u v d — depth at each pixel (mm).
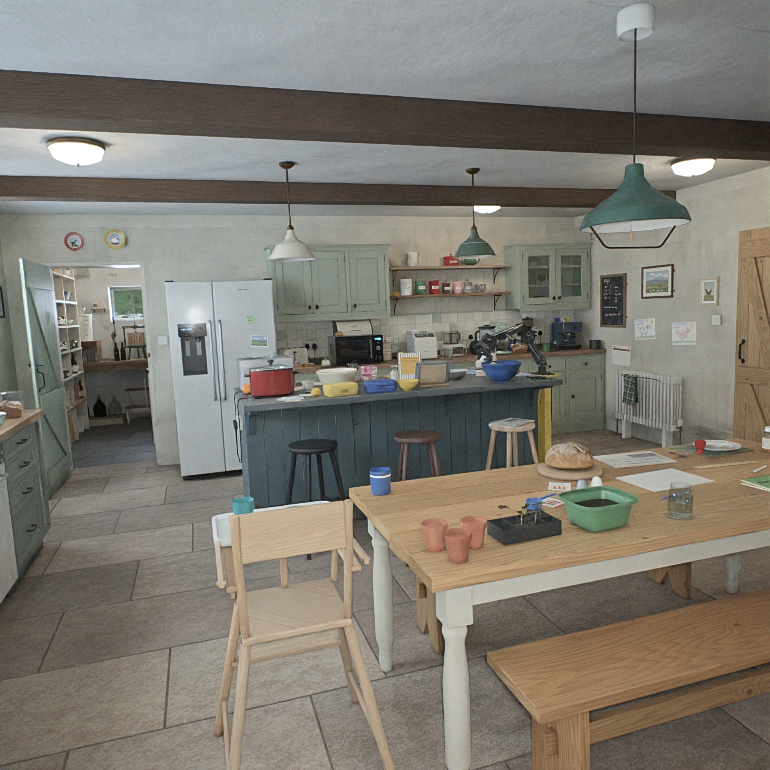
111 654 2665
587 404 6817
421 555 1745
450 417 4356
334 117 2769
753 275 4844
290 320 5972
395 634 2734
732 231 5115
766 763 1894
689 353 5661
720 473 2431
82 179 4184
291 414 4006
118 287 8967
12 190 4066
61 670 2558
